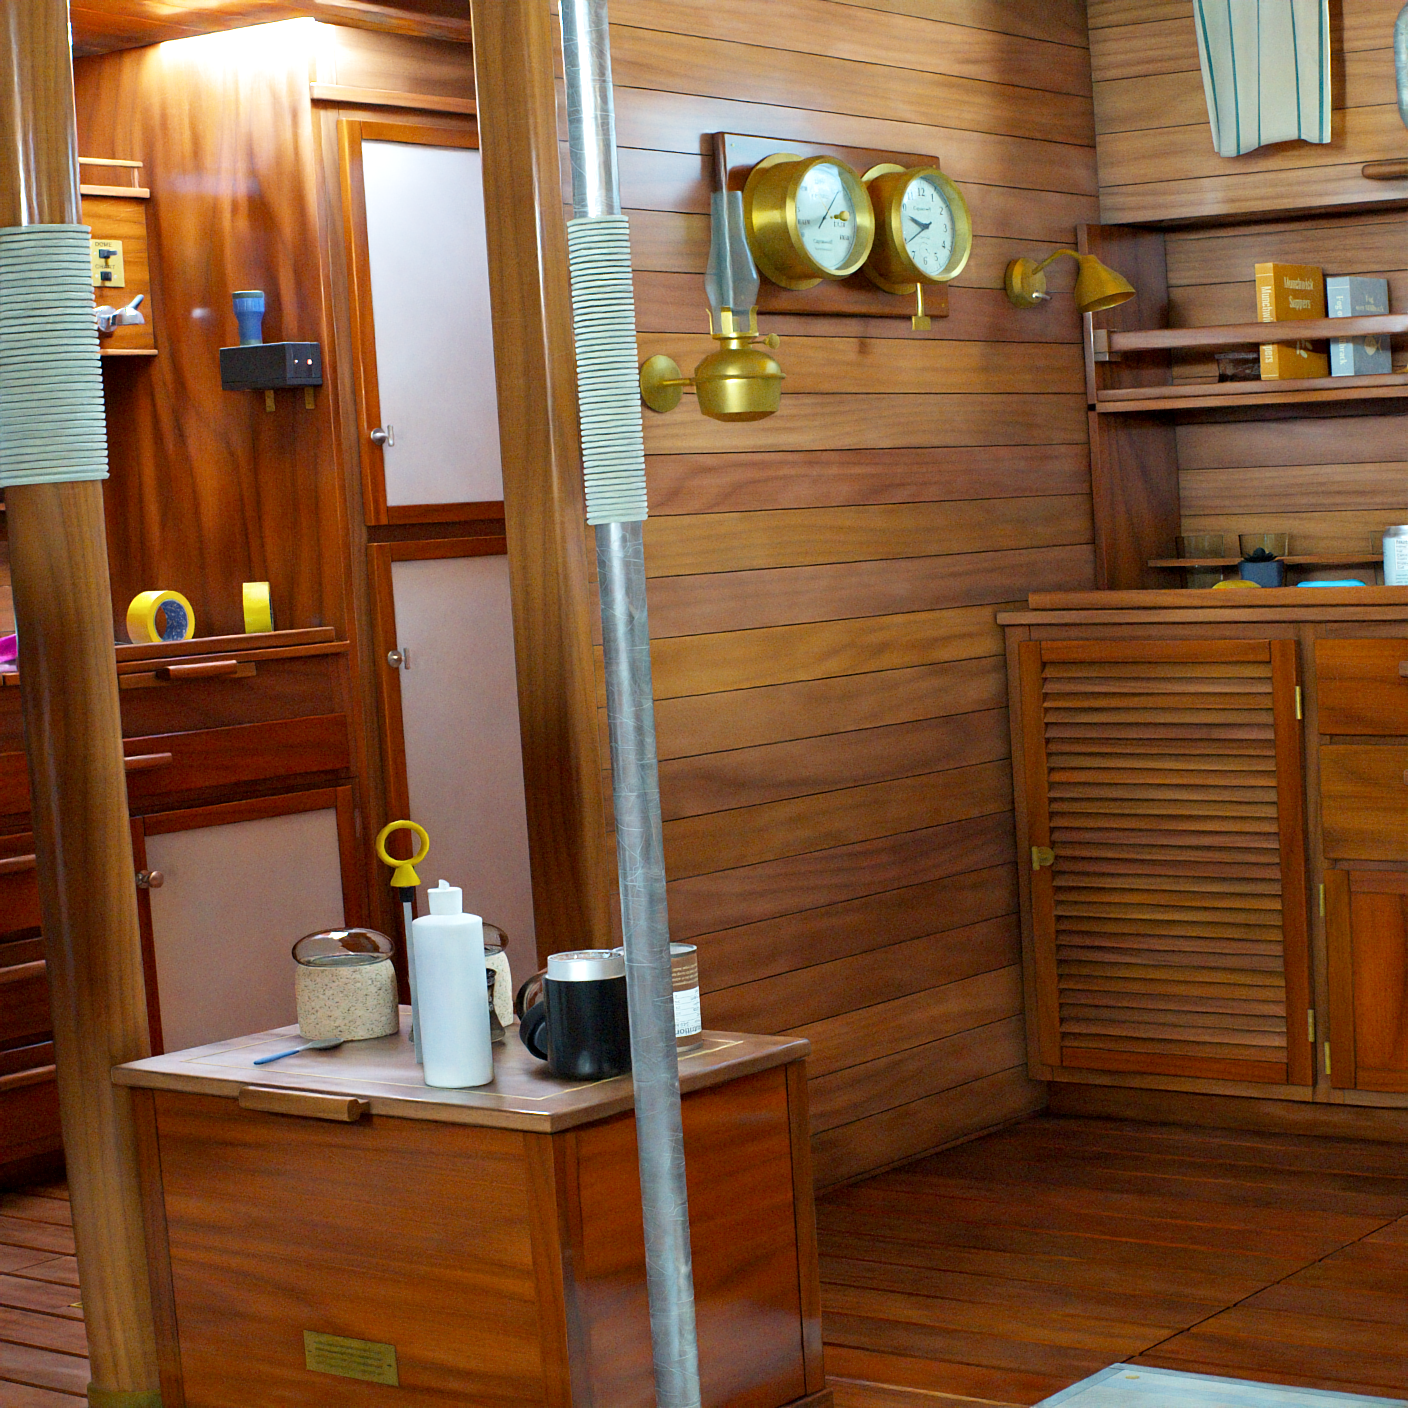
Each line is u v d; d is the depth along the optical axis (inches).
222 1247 114.84
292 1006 181.21
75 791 117.47
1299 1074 163.42
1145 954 168.42
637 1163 108.53
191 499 192.00
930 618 165.82
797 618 155.88
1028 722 170.62
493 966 120.98
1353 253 178.31
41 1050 165.42
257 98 184.86
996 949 171.58
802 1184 116.58
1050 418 175.83
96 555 117.51
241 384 184.18
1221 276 183.43
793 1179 116.12
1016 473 172.84
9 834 163.92
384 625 187.06
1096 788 168.99
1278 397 171.88
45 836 117.97
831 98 157.97
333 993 119.69
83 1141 118.99
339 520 185.01
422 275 189.74
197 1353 116.42
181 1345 116.89
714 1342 112.28
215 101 186.91
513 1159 105.80
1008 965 172.68
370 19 187.84
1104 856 168.86
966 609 168.73
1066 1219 150.43
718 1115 112.35
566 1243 105.29
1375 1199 151.11
